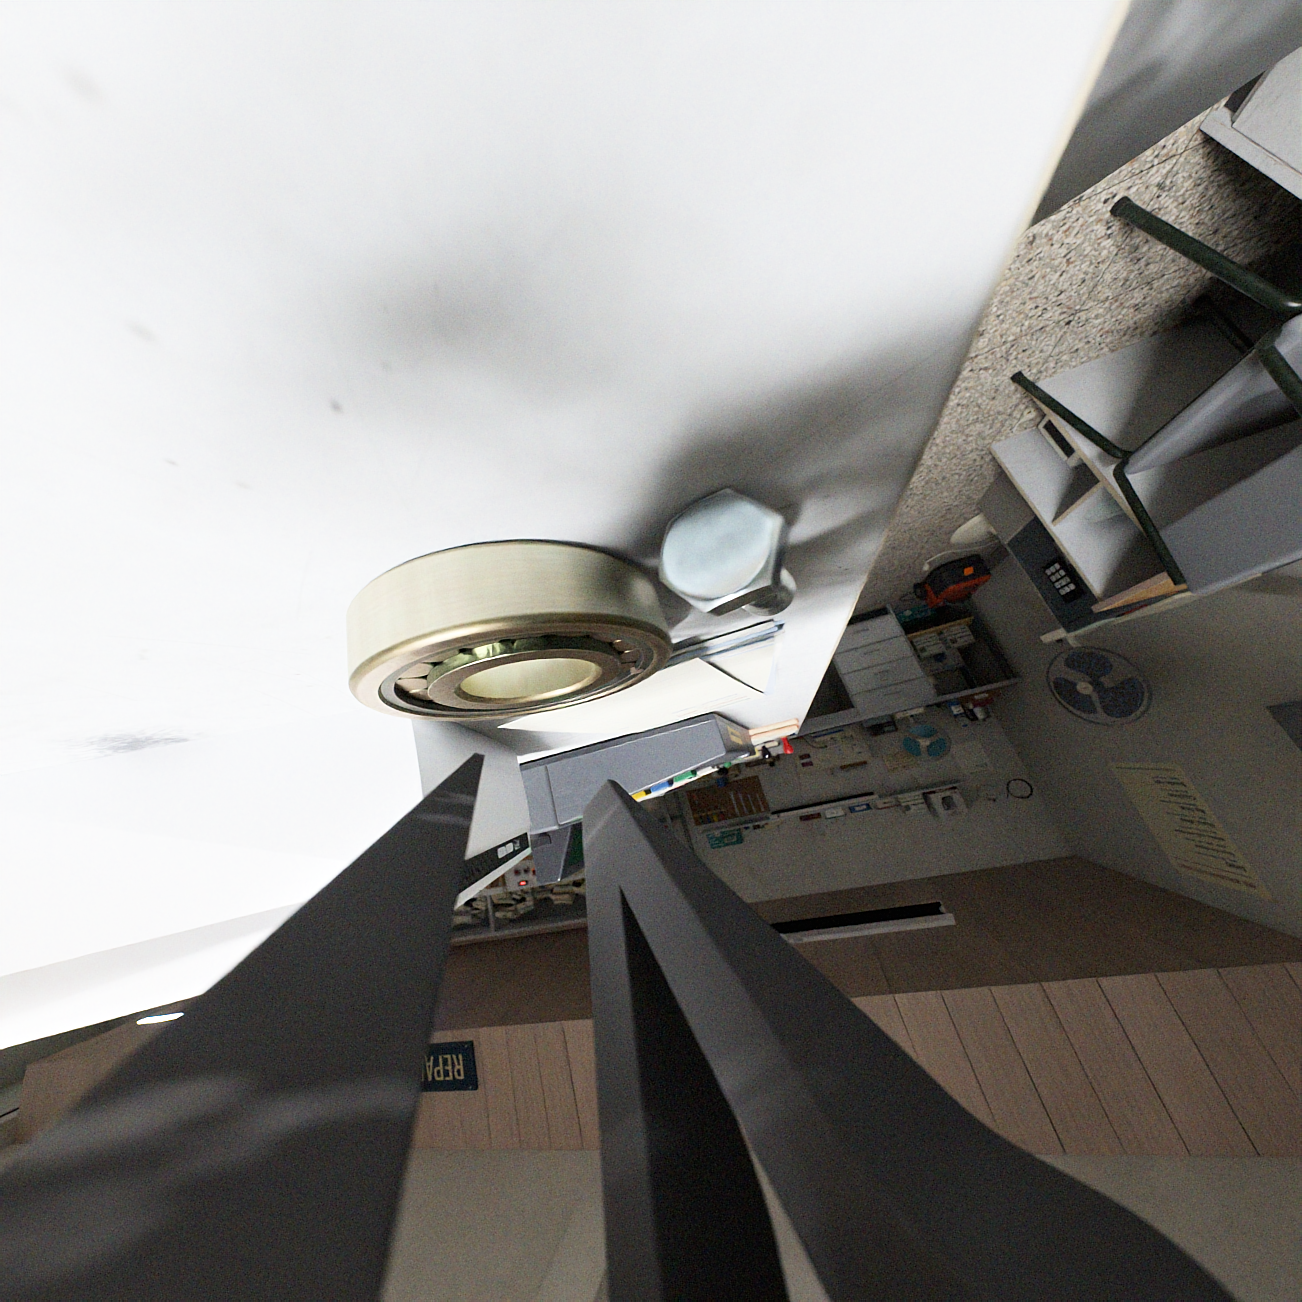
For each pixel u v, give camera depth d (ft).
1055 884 8.411
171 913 0.422
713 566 0.255
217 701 0.396
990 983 5.902
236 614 0.273
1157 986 5.309
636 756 1.285
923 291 0.170
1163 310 3.553
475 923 13.665
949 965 6.548
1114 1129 5.155
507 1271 5.413
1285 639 4.350
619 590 0.287
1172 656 5.592
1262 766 5.025
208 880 0.434
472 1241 5.911
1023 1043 5.585
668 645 0.344
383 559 0.254
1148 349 3.791
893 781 11.114
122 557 0.208
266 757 0.482
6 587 0.210
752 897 11.574
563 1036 7.524
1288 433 3.330
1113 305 3.391
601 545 0.292
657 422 0.203
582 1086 7.231
